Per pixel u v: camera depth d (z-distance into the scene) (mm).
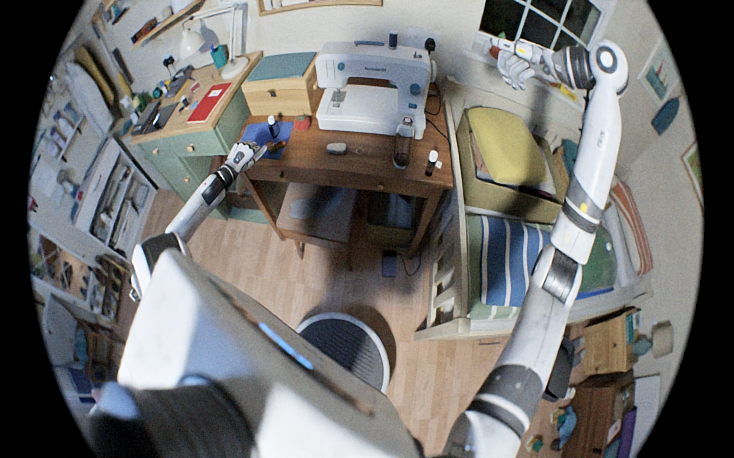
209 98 737
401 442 119
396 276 1386
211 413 87
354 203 1066
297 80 746
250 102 843
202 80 844
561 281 236
